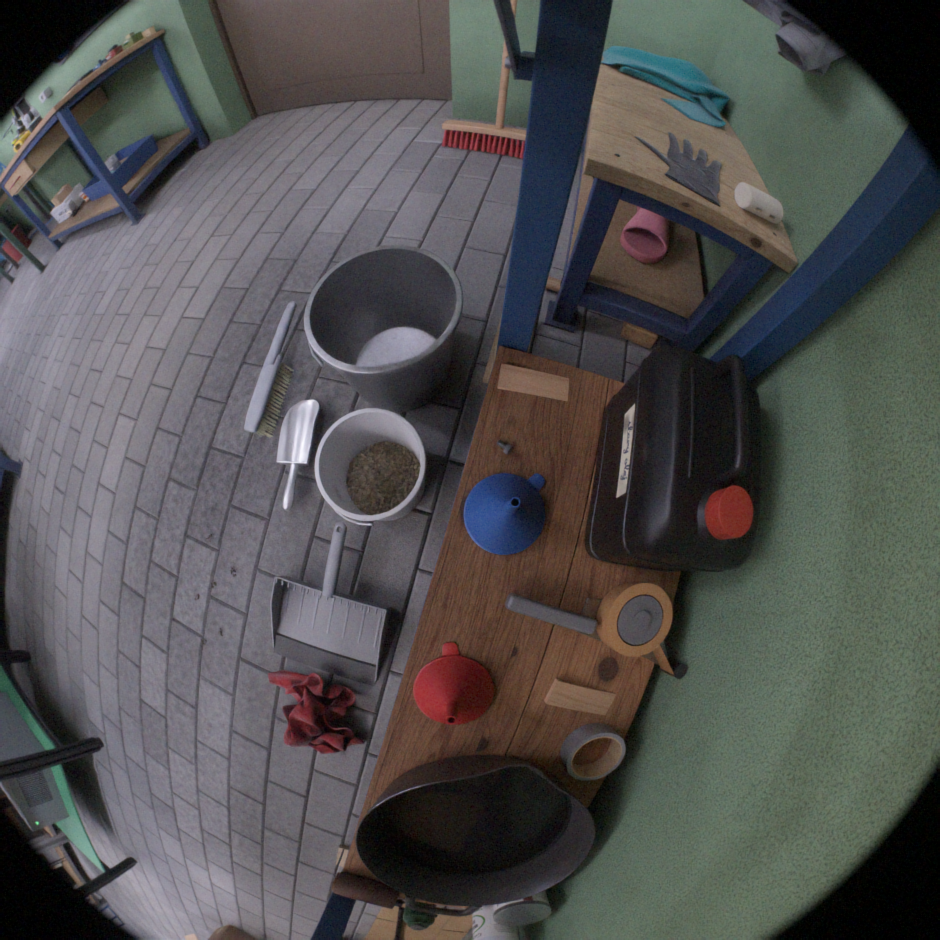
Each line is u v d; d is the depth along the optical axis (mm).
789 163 299
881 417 205
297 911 458
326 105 1113
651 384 420
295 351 814
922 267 94
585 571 573
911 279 120
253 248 896
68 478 768
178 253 920
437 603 567
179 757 601
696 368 389
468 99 929
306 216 914
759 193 325
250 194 963
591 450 612
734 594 438
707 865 168
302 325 828
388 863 400
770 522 401
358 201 919
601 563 574
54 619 665
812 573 287
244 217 936
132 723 612
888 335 182
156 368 827
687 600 566
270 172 988
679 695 466
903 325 153
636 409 454
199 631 685
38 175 749
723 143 424
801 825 100
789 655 274
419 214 897
